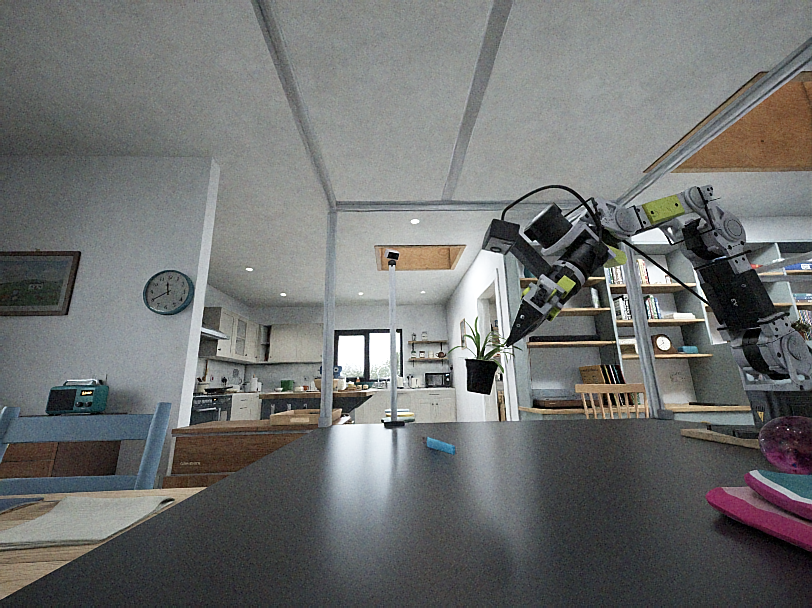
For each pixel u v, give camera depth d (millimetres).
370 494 362
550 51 1752
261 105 2041
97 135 2260
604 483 386
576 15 1587
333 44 1690
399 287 5811
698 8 1576
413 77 1877
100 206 2365
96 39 1655
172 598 190
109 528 491
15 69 1804
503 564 216
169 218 2357
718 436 633
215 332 4633
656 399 1068
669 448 583
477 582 197
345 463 512
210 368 5444
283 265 4665
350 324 6959
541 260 579
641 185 1108
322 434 842
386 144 2385
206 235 2386
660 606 175
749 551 230
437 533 263
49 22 1580
